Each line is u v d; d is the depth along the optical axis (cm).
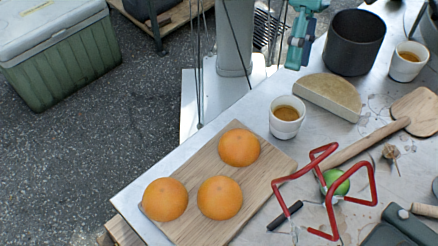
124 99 198.8
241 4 145.8
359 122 73.3
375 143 70.4
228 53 165.6
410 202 63.4
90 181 170.9
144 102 197.3
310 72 81.3
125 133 186.0
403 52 79.0
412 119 72.4
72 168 175.0
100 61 201.9
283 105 71.2
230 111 75.6
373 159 68.4
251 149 65.1
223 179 61.1
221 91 171.3
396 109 74.0
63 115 193.5
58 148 181.7
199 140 71.7
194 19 235.8
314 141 70.9
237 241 60.2
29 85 179.6
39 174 173.6
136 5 208.9
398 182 65.6
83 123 190.2
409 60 78.1
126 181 170.5
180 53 218.2
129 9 218.6
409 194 64.2
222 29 155.6
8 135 186.9
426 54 75.5
